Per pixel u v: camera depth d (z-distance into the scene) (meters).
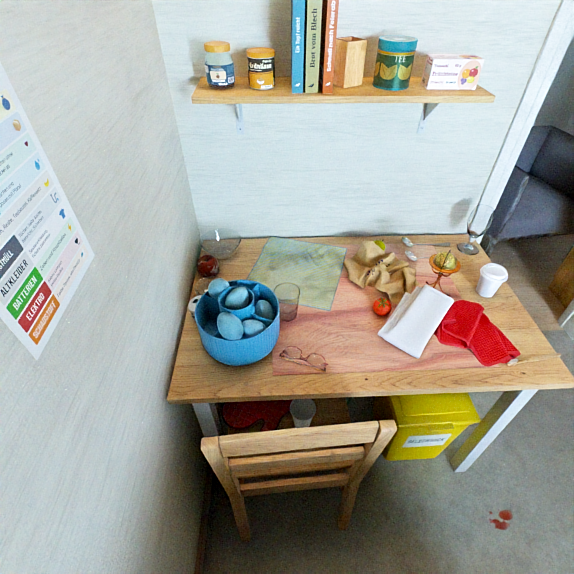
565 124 2.651
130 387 0.739
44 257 0.476
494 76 1.097
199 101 0.920
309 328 1.094
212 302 1.000
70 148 0.545
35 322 0.455
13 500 0.412
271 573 1.257
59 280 0.507
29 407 0.442
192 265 1.299
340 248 1.388
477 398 1.761
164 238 0.986
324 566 1.273
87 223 0.588
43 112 0.484
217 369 0.987
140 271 0.809
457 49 1.043
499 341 1.038
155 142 0.933
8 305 0.411
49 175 0.491
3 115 0.411
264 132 1.176
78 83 0.572
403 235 1.491
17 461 0.419
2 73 0.411
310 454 0.868
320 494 1.442
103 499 0.616
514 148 1.243
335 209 1.389
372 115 1.157
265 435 0.728
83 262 0.571
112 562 0.642
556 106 2.560
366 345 1.049
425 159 1.268
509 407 1.131
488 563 1.285
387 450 1.472
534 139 2.438
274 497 1.432
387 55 0.925
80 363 0.557
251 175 1.276
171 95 1.087
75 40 0.567
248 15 0.964
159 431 0.905
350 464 1.096
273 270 1.286
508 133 1.209
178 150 1.153
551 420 1.682
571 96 2.519
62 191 0.520
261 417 1.182
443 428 1.240
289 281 1.246
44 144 0.484
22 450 0.428
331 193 1.341
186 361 1.005
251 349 0.920
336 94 0.939
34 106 0.466
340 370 0.986
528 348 1.053
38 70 0.476
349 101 0.938
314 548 1.311
